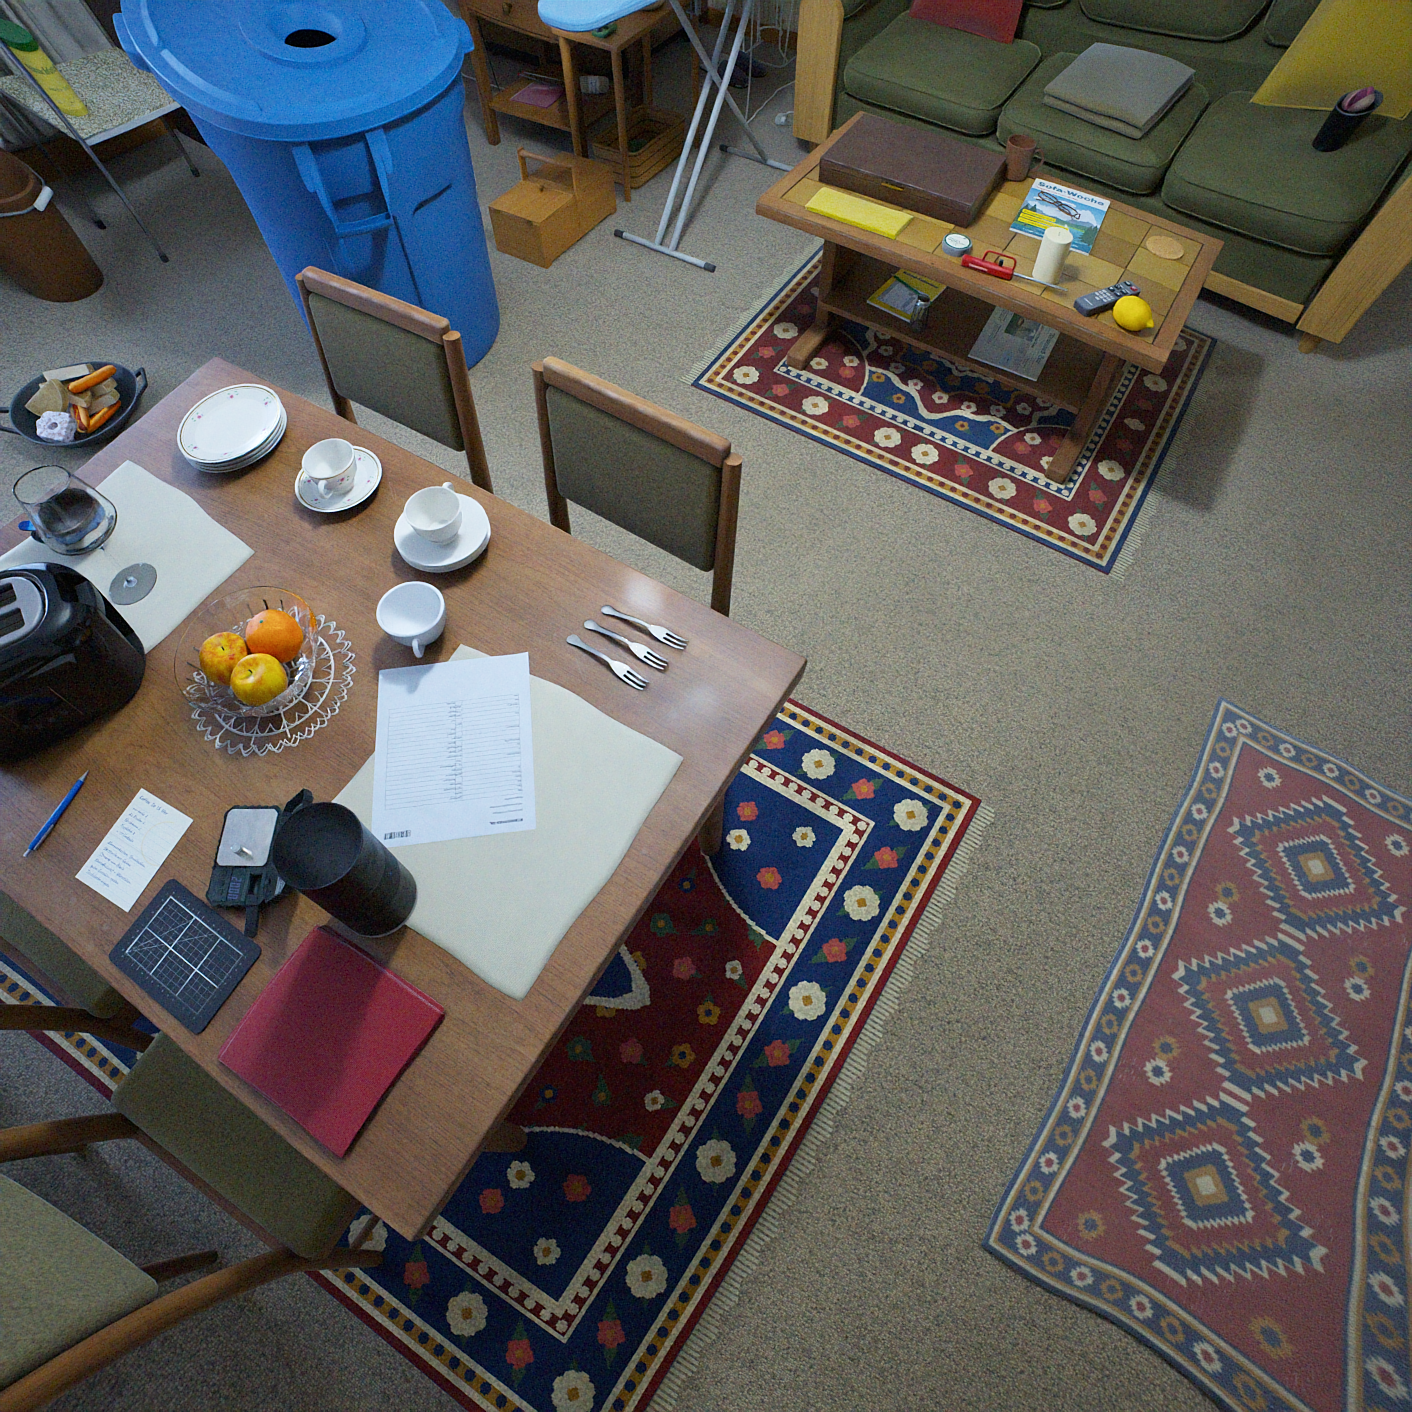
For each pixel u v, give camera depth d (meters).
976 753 2.085
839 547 2.366
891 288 2.552
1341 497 2.482
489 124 3.208
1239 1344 1.526
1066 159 2.679
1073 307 2.044
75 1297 0.908
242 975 1.078
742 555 2.352
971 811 2.010
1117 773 2.064
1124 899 1.923
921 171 2.186
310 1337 1.525
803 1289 1.577
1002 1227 1.615
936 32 2.894
